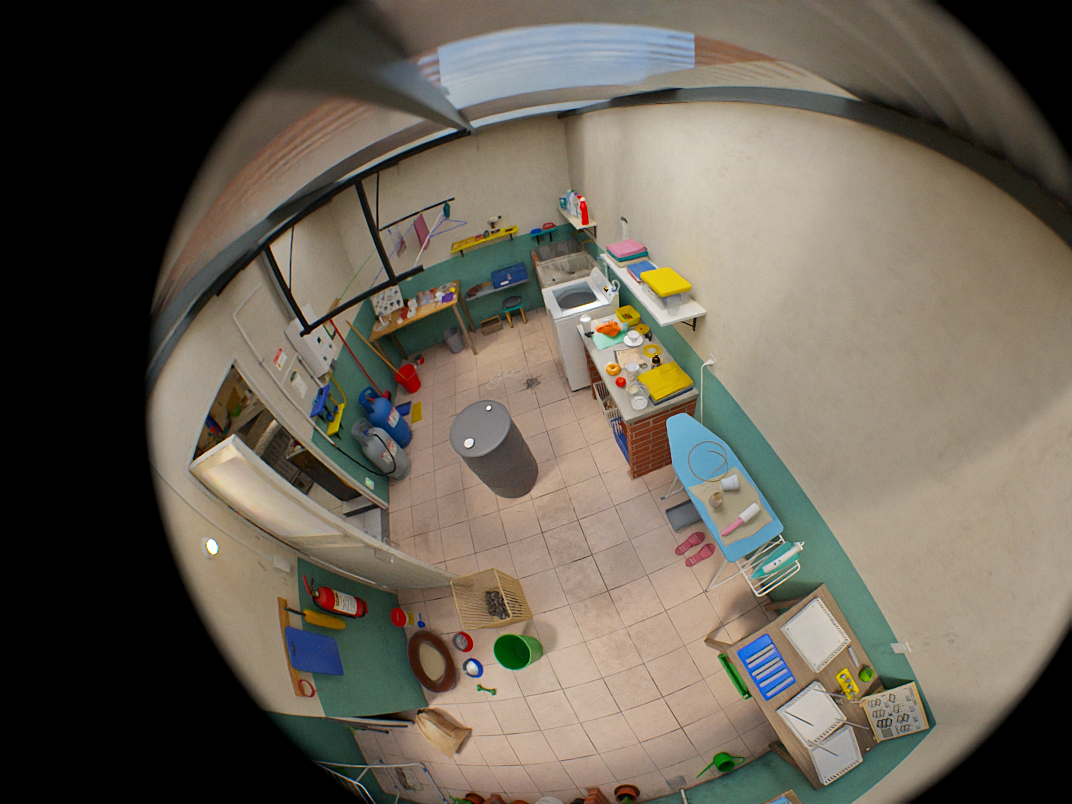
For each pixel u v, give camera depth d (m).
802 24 0.121
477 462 1.863
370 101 0.120
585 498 2.372
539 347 3.547
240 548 0.398
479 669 1.376
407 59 0.124
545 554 2.063
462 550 2.028
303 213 0.660
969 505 0.462
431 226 2.638
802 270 0.885
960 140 0.199
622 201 1.973
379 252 1.066
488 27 0.135
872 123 0.367
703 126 0.951
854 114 0.391
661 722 1.217
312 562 0.948
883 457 0.778
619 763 0.968
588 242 2.958
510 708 1.223
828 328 0.873
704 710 1.262
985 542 0.388
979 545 0.408
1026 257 0.201
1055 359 0.185
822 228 0.737
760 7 0.109
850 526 0.975
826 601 1.114
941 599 0.515
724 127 0.862
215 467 0.306
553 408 2.961
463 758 0.789
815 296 0.877
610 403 2.862
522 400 3.032
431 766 0.610
